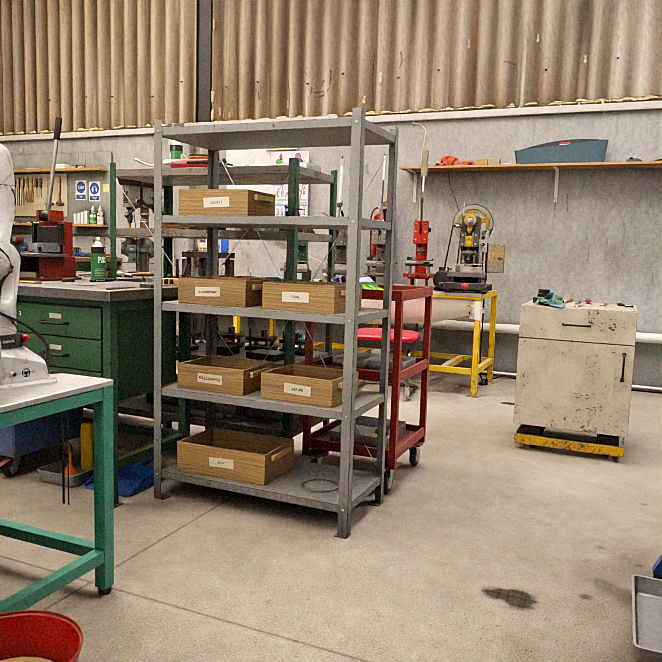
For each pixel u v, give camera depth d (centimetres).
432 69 582.3
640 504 284.5
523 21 546.1
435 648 175.8
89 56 724.9
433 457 341.2
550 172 544.4
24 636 139.5
